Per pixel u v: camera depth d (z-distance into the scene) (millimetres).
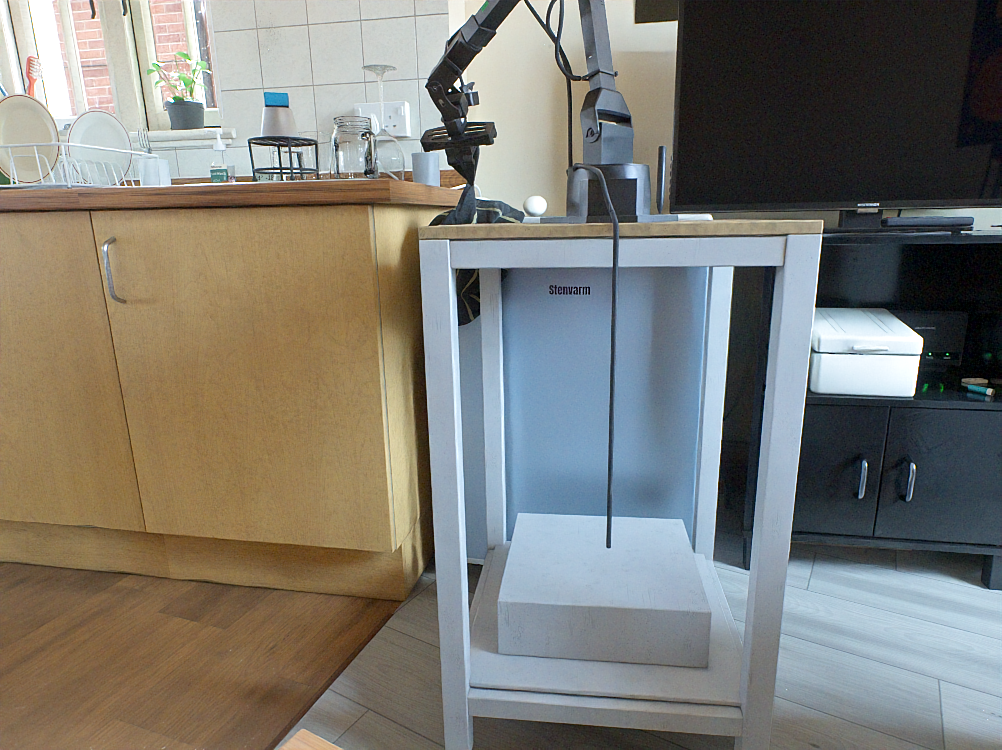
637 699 936
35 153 1370
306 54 1701
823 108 1465
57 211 1286
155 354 1323
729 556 1590
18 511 1503
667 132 1742
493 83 1794
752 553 865
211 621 1365
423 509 1527
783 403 779
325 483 1325
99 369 1361
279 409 1301
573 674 973
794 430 785
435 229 776
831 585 1458
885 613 1353
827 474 1430
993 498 1377
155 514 1427
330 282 1211
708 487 1277
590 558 1111
